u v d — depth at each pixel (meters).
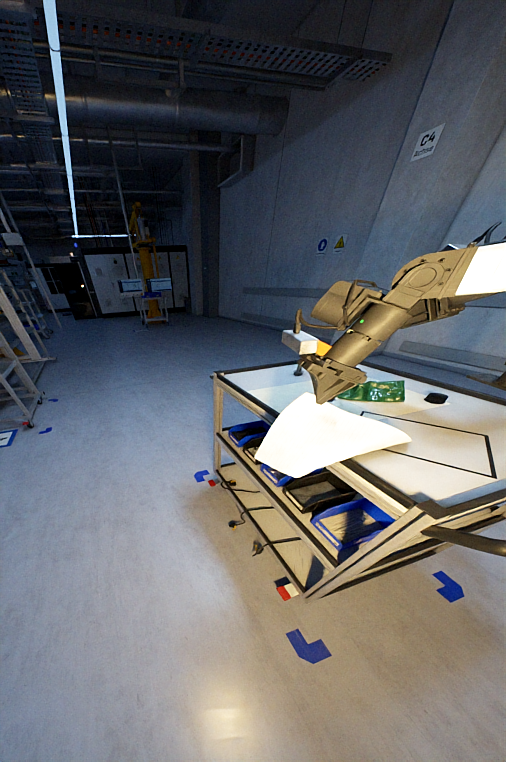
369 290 0.334
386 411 0.626
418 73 2.349
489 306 2.391
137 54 2.481
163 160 6.468
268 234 4.723
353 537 0.643
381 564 0.582
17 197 8.474
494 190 2.161
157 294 6.125
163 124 3.473
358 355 0.380
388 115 2.636
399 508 0.382
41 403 2.625
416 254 2.581
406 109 2.499
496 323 2.397
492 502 0.375
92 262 7.605
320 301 0.374
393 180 2.421
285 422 0.507
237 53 2.232
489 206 2.213
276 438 0.520
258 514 1.079
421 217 2.333
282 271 4.694
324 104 3.158
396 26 2.383
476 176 2.219
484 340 2.509
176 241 8.816
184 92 3.255
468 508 0.351
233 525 1.160
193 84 3.992
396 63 2.461
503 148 2.052
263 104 3.513
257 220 4.871
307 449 0.481
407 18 2.305
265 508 1.075
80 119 3.261
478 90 1.815
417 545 0.632
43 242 11.069
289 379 0.848
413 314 0.534
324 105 3.162
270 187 4.335
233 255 5.961
